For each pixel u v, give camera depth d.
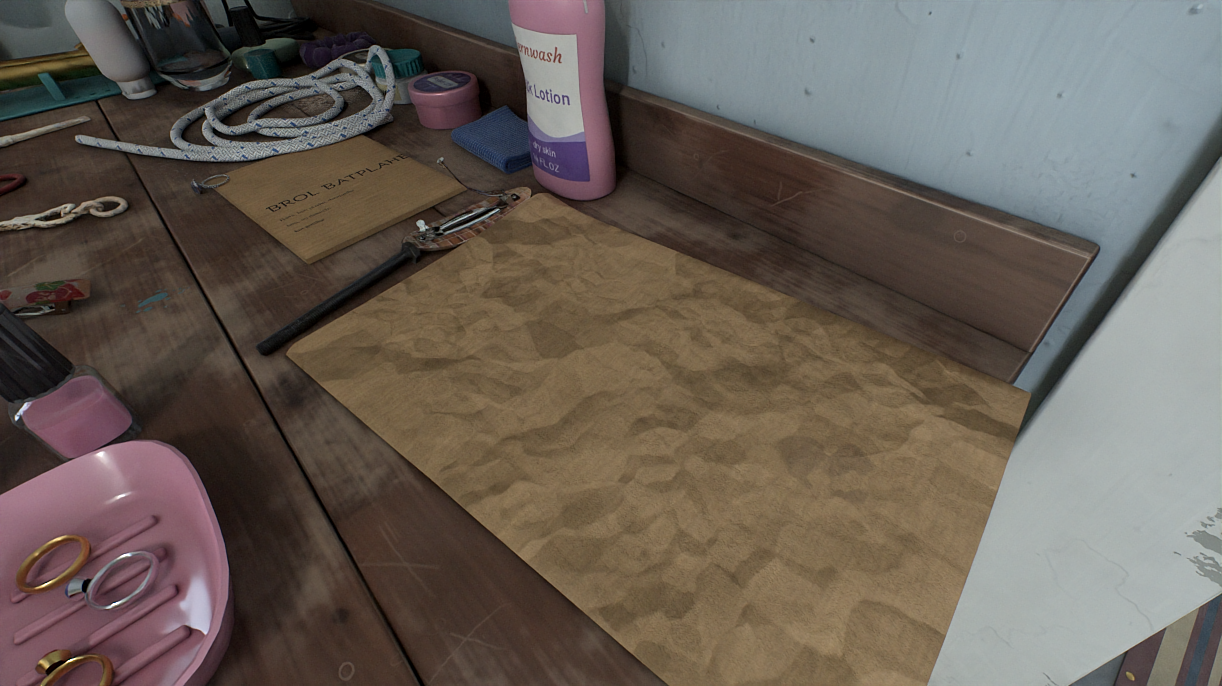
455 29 0.550
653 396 0.262
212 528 0.193
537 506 0.221
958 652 0.417
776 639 0.182
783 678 0.174
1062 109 0.231
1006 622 0.366
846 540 0.206
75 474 0.218
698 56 0.355
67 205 0.412
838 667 0.177
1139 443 0.252
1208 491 0.241
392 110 0.556
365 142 0.488
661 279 0.329
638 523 0.214
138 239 0.388
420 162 0.464
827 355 0.278
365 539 0.215
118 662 0.181
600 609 0.190
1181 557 0.263
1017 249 0.255
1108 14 0.207
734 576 0.198
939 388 0.259
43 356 0.224
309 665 0.182
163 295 0.337
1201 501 0.245
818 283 0.323
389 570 0.205
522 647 0.184
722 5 0.325
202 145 0.508
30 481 0.211
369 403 0.263
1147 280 0.221
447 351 0.290
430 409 0.261
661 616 0.188
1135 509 0.268
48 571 0.205
